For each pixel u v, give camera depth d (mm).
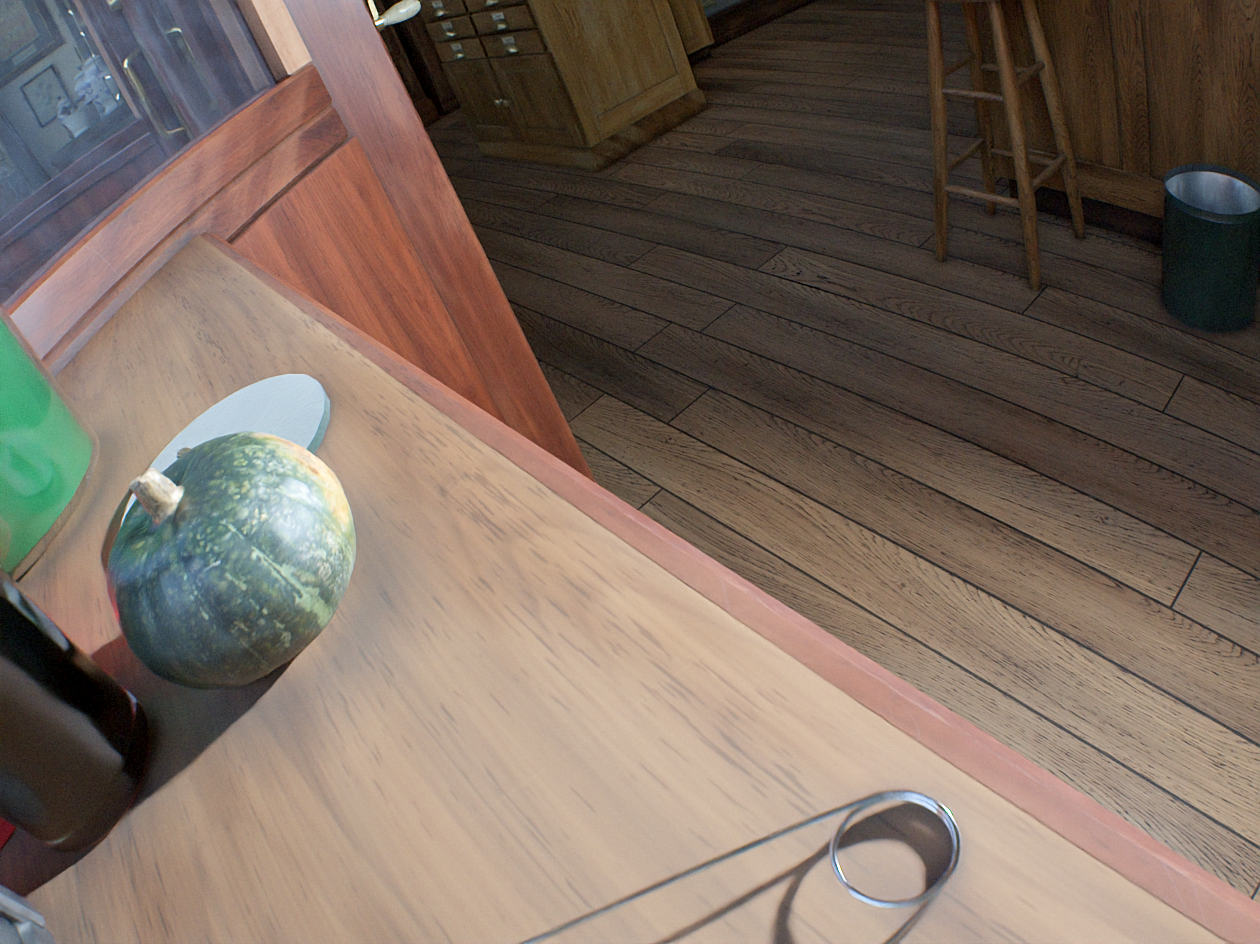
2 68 2994
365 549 225
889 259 1946
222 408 319
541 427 1092
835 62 3153
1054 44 1516
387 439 262
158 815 176
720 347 1899
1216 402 1286
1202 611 1032
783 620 165
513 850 146
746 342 1881
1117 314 1543
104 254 531
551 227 2709
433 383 282
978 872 115
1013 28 1572
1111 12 1339
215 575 169
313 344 339
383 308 831
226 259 501
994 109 1777
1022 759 131
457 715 174
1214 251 1284
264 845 162
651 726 157
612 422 1828
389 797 163
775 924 121
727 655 163
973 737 134
